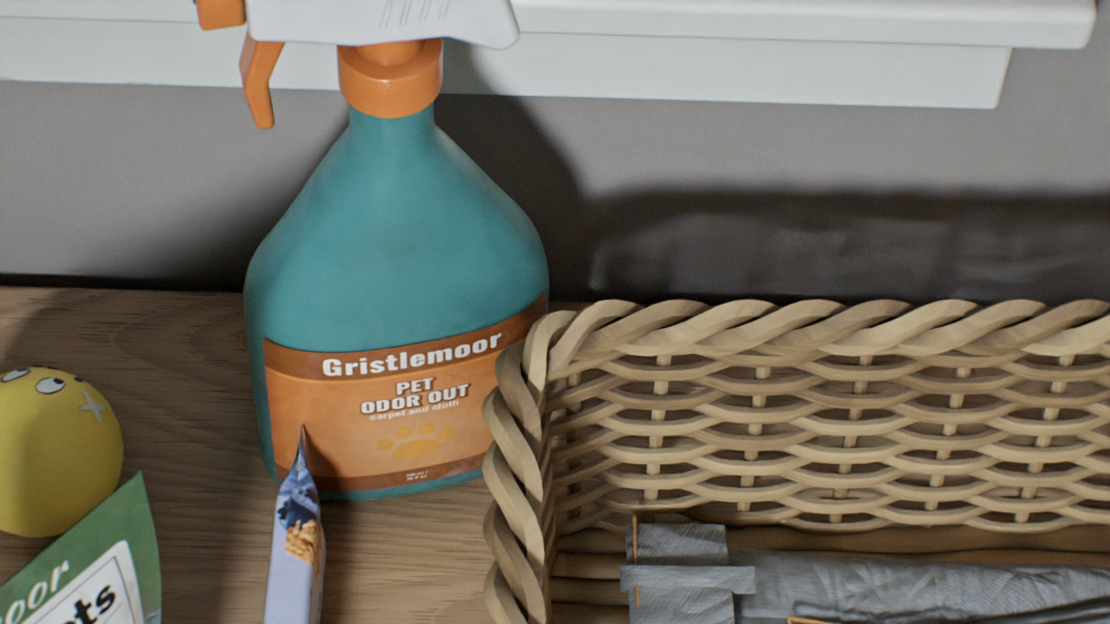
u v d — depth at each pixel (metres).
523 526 0.824
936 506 0.960
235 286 1.053
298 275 0.872
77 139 0.976
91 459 0.932
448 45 0.912
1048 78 0.940
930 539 0.966
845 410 1.008
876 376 0.894
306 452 0.944
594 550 0.959
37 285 1.054
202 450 0.989
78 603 0.742
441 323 0.889
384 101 0.805
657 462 0.929
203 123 0.968
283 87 0.932
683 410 1.006
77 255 1.037
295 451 0.945
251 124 0.968
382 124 0.819
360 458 0.946
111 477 0.944
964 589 0.928
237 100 0.956
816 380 0.901
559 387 1.010
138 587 0.765
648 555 0.923
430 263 0.871
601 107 0.957
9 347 1.014
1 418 0.925
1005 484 0.946
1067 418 1.009
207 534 0.967
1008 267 1.035
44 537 0.964
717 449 0.933
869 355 0.891
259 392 0.930
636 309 0.880
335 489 0.963
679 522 0.963
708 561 0.921
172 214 1.014
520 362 0.864
